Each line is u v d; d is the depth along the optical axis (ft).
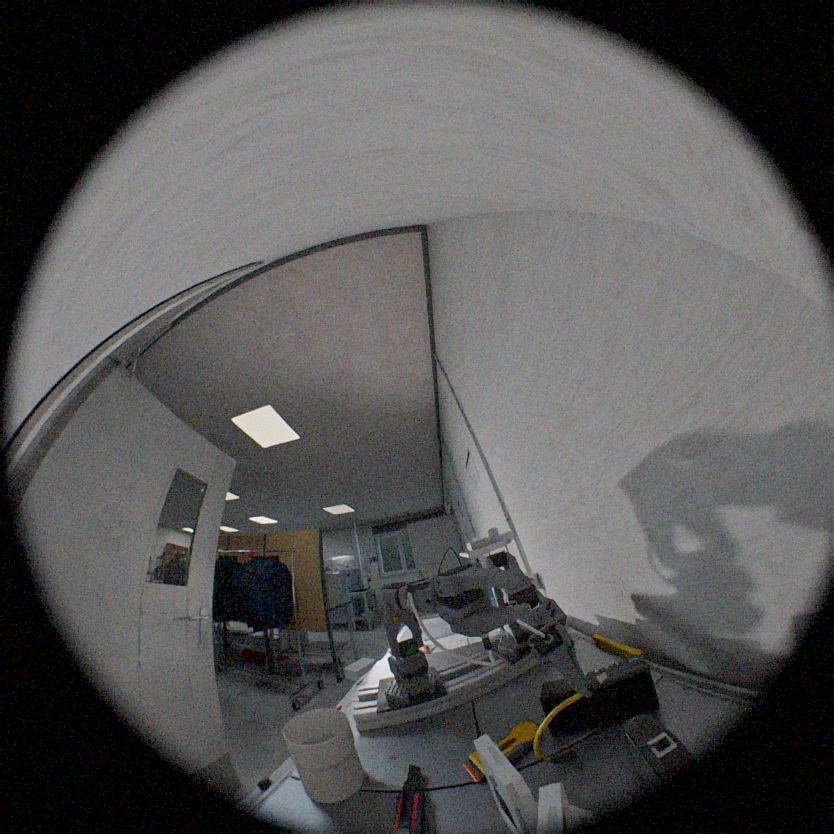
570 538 1.276
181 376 2.962
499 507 2.947
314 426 6.057
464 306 2.409
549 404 1.346
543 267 0.949
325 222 0.769
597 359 0.828
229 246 0.409
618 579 0.757
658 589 0.475
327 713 0.320
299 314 3.368
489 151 0.188
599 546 0.955
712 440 0.326
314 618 4.669
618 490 0.816
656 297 0.421
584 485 1.098
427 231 2.791
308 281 2.936
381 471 9.675
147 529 1.065
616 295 0.592
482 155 0.208
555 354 1.144
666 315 0.410
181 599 1.091
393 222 1.662
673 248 0.271
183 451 2.122
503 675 0.691
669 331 0.421
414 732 0.354
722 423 0.285
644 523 0.635
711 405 0.320
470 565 0.551
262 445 5.975
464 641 1.960
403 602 0.674
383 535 17.774
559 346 1.085
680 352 0.402
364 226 1.537
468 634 0.380
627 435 0.735
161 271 0.199
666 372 0.481
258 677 2.167
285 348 3.814
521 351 1.524
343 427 6.485
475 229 1.454
